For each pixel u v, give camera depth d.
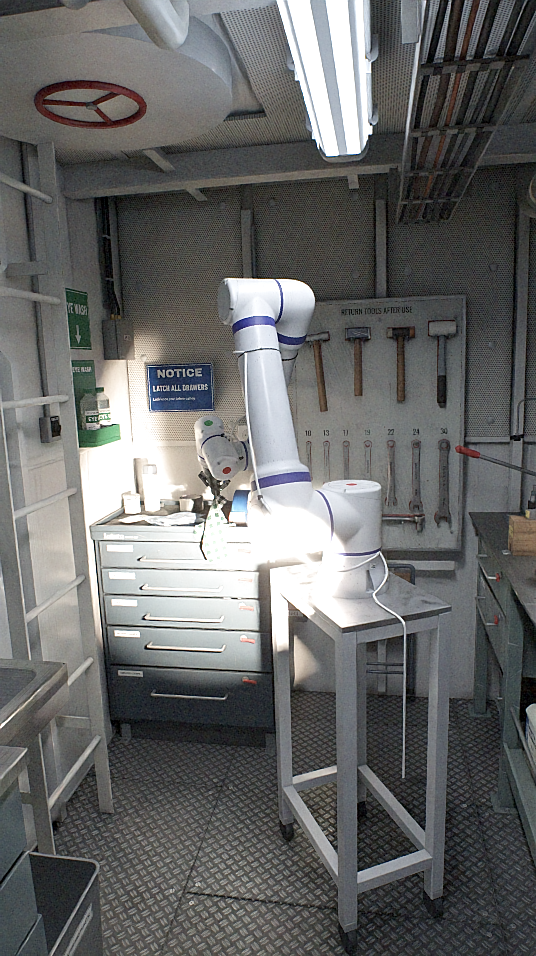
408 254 2.538
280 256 2.624
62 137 1.796
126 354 2.640
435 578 2.800
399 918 1.738
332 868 1.669
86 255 2.435
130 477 2.876
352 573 1.644
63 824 2.155
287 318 1.720
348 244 2.570
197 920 1.755
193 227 2.660
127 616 2.498
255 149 2.132
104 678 2.589
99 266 2.551
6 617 1.902
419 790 2.270
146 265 2.724
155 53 1.330
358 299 2.531
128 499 2.687
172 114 1.666
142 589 2.464
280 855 1.988
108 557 2.463
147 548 2.428
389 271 2.563
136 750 2.573
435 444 2.590
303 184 2.555
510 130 1.992
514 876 1.864
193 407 2.764
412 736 2.604
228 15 1.308
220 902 1.815
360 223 2.547
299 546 1.573
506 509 2.692
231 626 2.430
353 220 2.549
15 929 1.057
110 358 2.591
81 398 2.385
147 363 2.805
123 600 2.487
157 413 2.841
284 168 2.129
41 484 2.108
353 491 1.611
